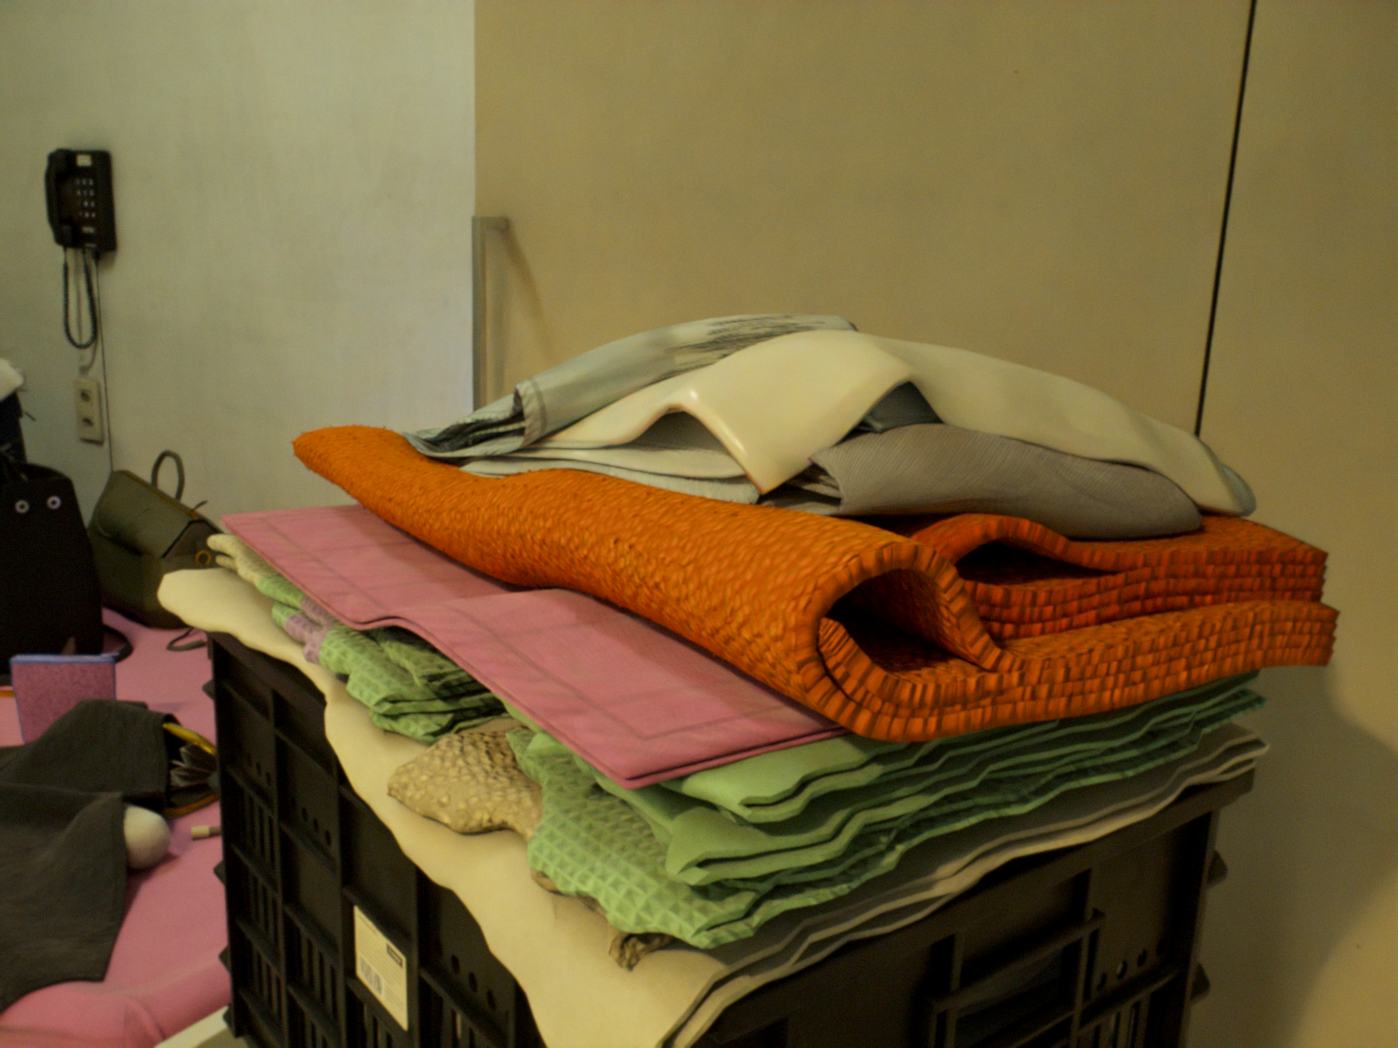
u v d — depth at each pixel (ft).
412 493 2.209
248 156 7.048
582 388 1.951
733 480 1.624
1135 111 2.659
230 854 2.772
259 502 7.543
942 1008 1.665
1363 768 2.640
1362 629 2.593
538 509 1.800
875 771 1.434
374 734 1.917
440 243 6.362
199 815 4.608
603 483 1.763
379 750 1.875
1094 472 1.721
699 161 3.268
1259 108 2.528
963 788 1.541
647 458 1.758
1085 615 1.608
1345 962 2.729
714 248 3.289
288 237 6.984
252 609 2.456
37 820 4.459
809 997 1.476
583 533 1.686
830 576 1.301
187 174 7.371
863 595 1.576
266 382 7.309
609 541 1.629
